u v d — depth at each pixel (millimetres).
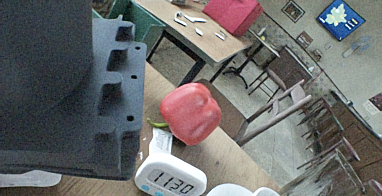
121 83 70
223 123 1002
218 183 298
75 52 52
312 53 4421
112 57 79
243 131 1106
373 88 4184
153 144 263
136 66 82
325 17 3835
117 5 272
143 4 644
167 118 262
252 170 371
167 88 374
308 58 4541
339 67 4282
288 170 2235
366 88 4235
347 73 4262
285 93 1047
